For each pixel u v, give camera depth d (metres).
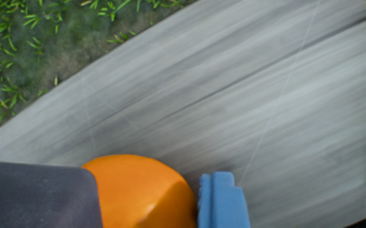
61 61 0.983
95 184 0.053
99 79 0.151
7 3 0.996
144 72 0.145
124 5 0.899
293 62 0.129
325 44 0.124
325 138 0.132
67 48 0.969
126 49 0.145
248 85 0.135
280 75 0.131
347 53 0.122
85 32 0.944
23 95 1.046
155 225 0.111
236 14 0.130
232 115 0.139
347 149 0.130
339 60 0.124
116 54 0.146
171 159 0.150
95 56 0.951
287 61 0.129
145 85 0.146
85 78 0.152
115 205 0.112
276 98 0.133
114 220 0.109
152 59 0.143
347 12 0.119
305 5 0.123
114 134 0.154
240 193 0.102
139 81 0.146
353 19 0.119
